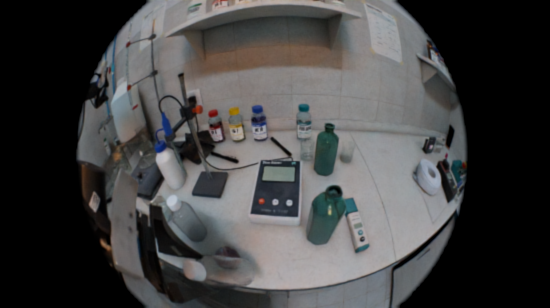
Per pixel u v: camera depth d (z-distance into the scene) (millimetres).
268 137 682
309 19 427
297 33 475
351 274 237
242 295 784
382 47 427
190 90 632
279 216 354
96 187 57
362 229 306
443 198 265
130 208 73
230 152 619
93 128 490
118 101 389
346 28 422
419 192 354
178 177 465
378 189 415
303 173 506
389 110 612
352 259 268
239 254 312
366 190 421
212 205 427
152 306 105
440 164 348
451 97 323
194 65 560
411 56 382
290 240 337
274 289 240
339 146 602
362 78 550
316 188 454
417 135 644
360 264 251
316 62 543
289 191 394
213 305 582
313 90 616
